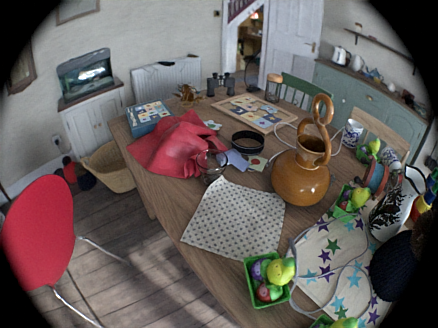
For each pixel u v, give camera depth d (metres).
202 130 0.719
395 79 1.361
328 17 1.665
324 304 0.329
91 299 0.883
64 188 0.588
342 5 1.401
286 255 0.428
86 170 1.493
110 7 1.170
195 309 0.931
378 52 1.387
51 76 1.203
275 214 0.525
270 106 0.986
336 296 0.337
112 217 1.366
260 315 0.332
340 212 0.476
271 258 0.391
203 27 1.853
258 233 0.483
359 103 1.590
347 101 1.703
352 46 1.639
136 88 1.745
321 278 0.379
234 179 0.622
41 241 0.440
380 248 0.374
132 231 1.294
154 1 1.371
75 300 0.845
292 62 2.346
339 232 0.469
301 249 0.443
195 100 1.004
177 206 0.544
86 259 1.086
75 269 1.012
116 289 0.970
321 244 0.448
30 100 1.158
